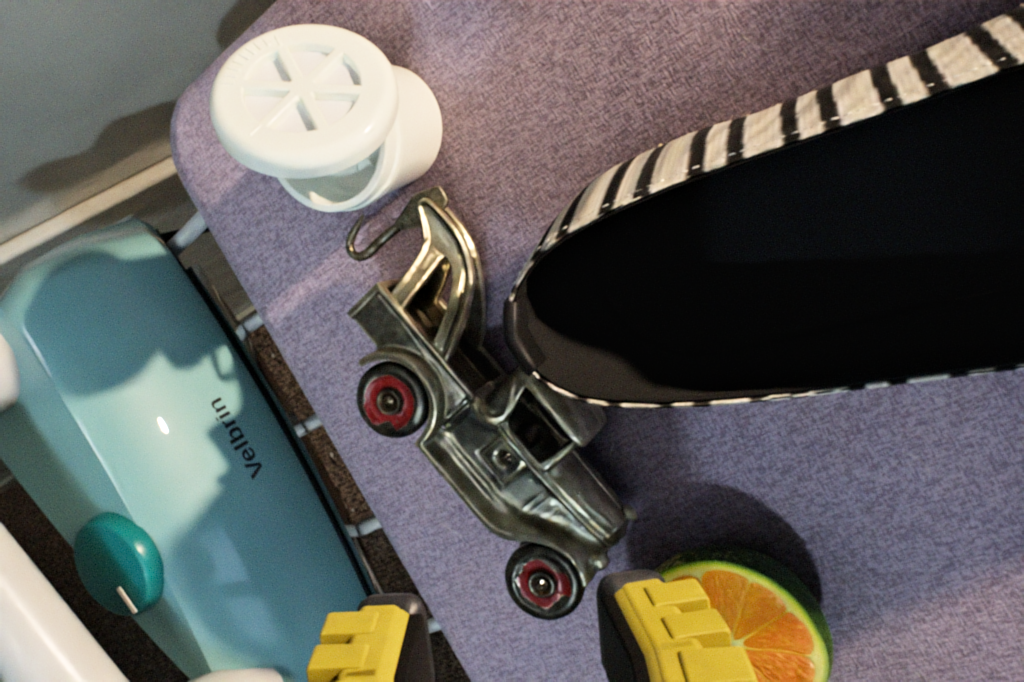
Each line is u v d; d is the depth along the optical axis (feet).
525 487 0.999
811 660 0.928
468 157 1.069
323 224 1.187
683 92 0.940
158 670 6.240
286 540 1.288
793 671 0.939
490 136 1.049
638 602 0.617
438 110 1.063
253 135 0.886
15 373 1.240
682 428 1.033
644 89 0.957
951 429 0.905
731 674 0.538
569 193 1.023
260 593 1.248
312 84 0.914
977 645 0.946
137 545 1.197
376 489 1.259
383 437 1.230
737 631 0.956
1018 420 0.875
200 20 1.432
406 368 1.017
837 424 0.954
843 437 0.954
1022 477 0.886
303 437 1.358
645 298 0.941
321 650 0.603
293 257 1.223
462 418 1.012
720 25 0.907
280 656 1.247
